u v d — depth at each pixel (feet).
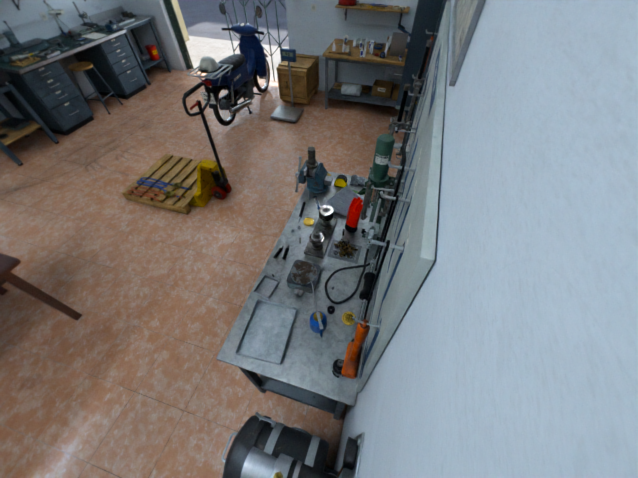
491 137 0.846
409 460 0.894
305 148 12.600
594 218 0.367
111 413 6.117
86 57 14.205
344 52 12.722
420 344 1.095
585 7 0.513
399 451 1.036
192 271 8.425
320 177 6.099
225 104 12.805
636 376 0.269
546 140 0.530
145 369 6.678
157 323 7.396
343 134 13.357
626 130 0.351
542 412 0.377
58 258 8.719
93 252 8.868
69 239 9.201
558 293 0.399
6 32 11.467
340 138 13.133
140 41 17.477
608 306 0.316
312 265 4.839
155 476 5.459
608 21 0.439
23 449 5.736
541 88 0.603
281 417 6.065
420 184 1.735
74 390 6.402
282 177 11.283
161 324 7.378
